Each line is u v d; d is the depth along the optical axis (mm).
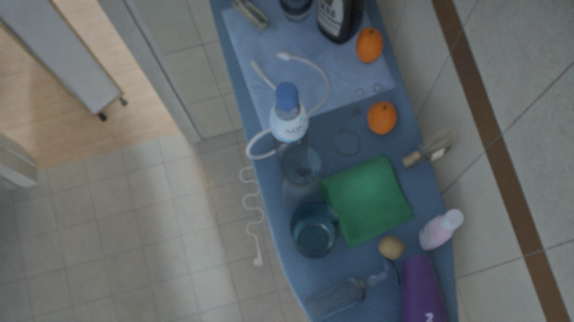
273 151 644
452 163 672
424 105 718
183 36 1094
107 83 1485
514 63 457
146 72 1179
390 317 612
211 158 1622
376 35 624
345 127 656
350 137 654
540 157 457
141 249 1570
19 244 1574
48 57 1254
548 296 511
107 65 1682
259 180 644
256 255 1565
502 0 449
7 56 1690
